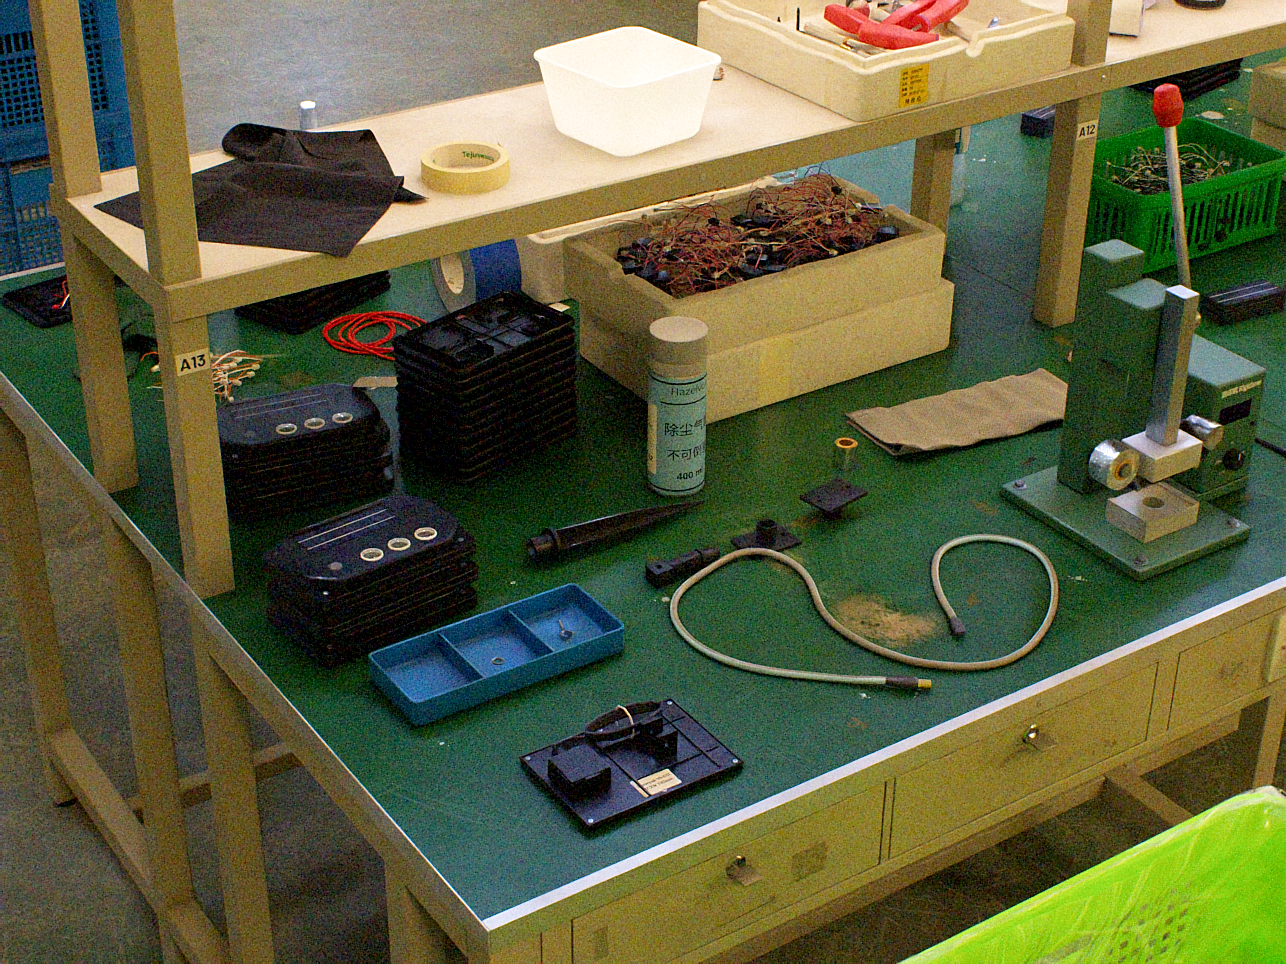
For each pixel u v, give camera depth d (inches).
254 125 91.05
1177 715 87.21
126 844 109.24
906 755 77.53
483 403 93.48
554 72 91.01
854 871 79.02
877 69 93.93
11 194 173.78
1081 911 66.95
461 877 71.03
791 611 85.40
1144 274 114.74
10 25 167.70
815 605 85.48
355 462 91.77
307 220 84.20
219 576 85.69
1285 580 87.79
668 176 89.59
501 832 73.11
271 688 80.77
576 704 79.69
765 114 95.57
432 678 80.79
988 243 118.18
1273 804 70.09
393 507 85.07
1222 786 123.35
